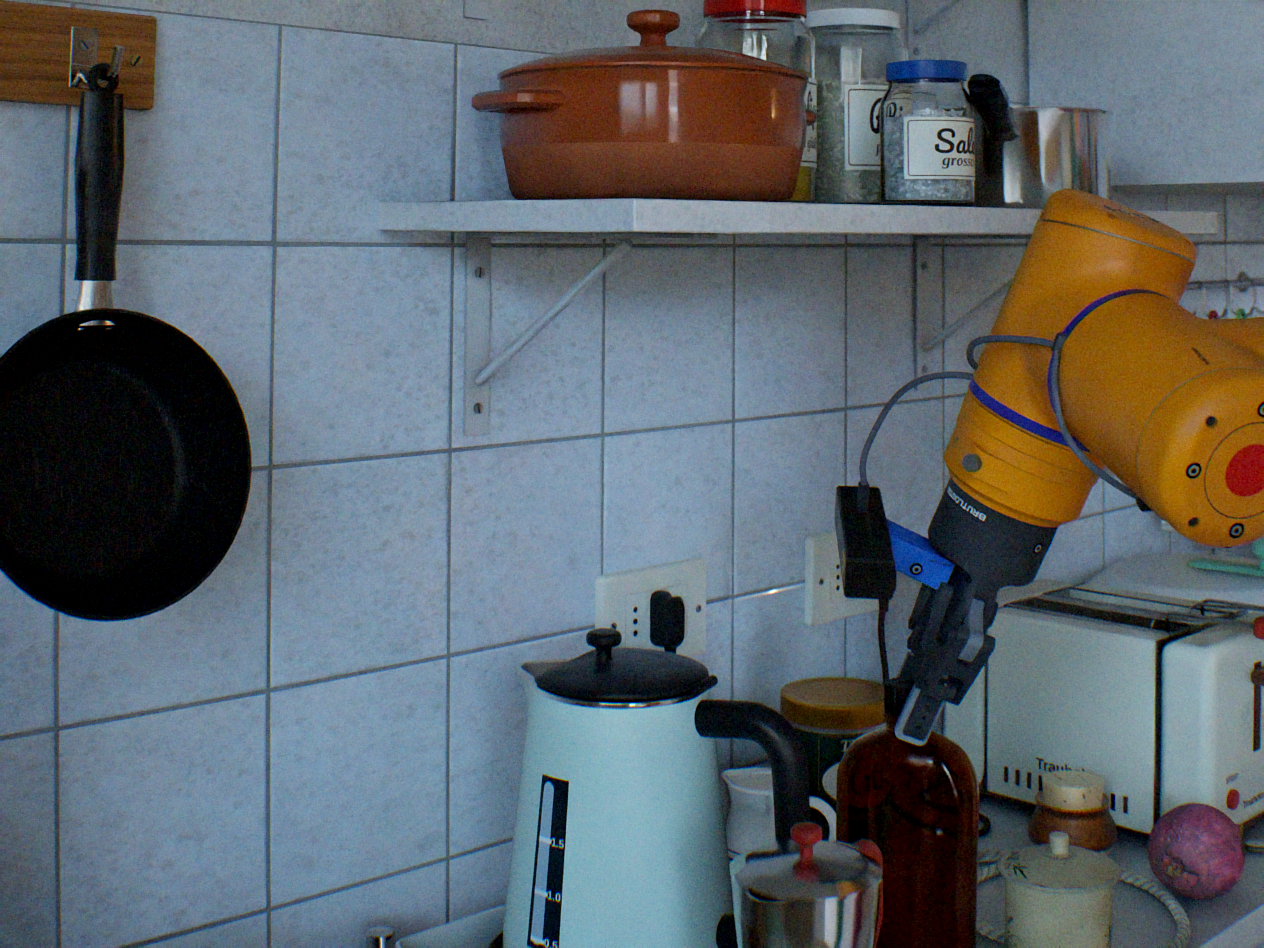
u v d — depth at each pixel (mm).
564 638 1243
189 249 1050
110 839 976
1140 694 1311
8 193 968
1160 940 1112
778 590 1413
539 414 1242
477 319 1201
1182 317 909
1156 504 838
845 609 1459
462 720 1170
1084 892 996
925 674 1020
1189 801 1270
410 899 1125
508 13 1259
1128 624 1401
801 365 1453
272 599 1072
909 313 1567
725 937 1010
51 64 976
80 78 986
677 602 1280
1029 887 999
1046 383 955
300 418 1097
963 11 1675
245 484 975
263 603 1066
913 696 1028
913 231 1142
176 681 1017
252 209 1084
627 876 991
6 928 923
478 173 1218
